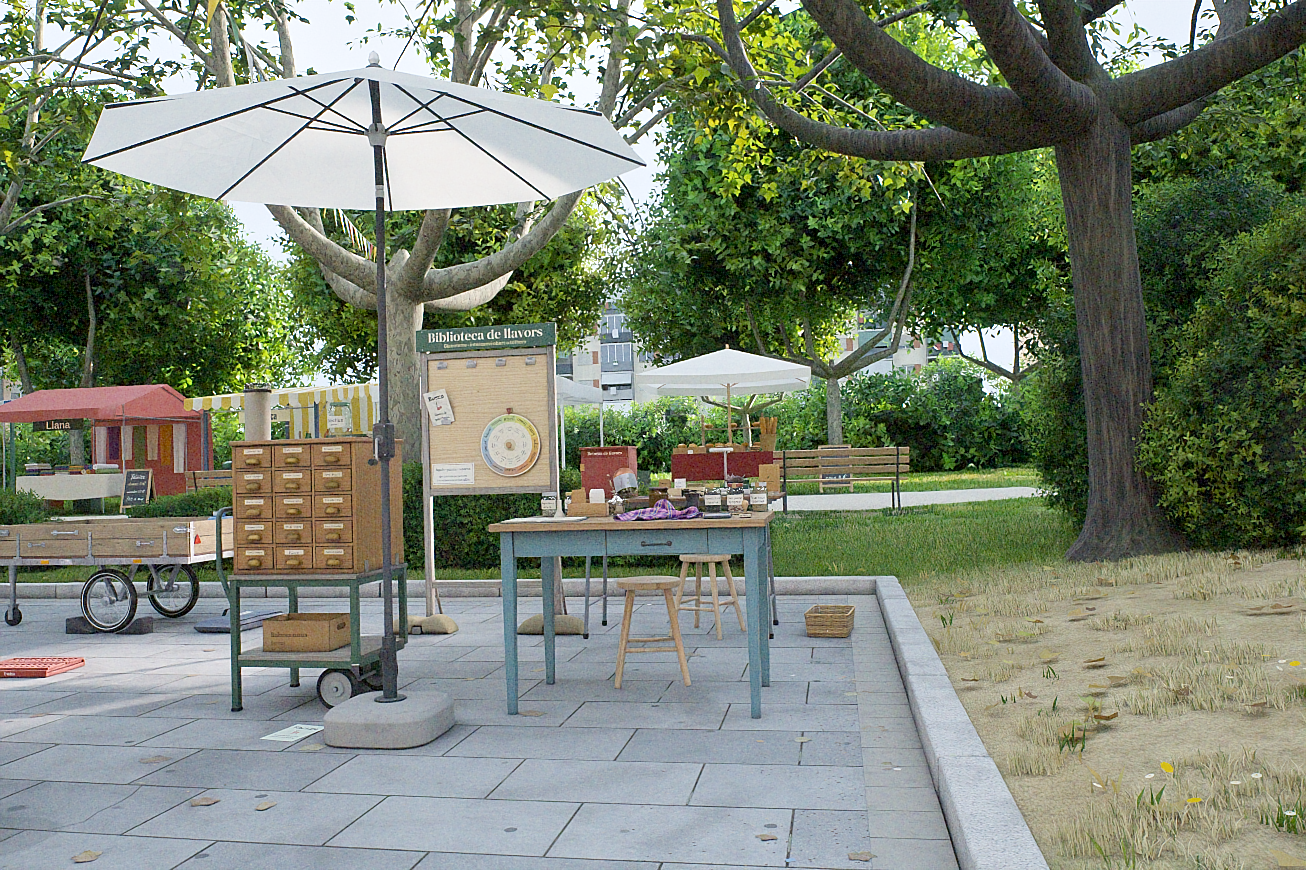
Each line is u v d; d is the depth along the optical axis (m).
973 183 22.305
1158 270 7.682
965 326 40.862
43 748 3.542
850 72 21.564
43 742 3.626
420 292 10.303
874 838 2.478
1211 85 6.175
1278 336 5.730
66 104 12.577
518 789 2.958
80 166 25.557
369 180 4.413
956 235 23.167
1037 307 37.612
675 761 3.194
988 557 7.324
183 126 3.529
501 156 4.222
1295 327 5.807
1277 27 5.956
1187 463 6.250
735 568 7.889
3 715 4.066
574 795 2.889
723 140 22.282
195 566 8.943
